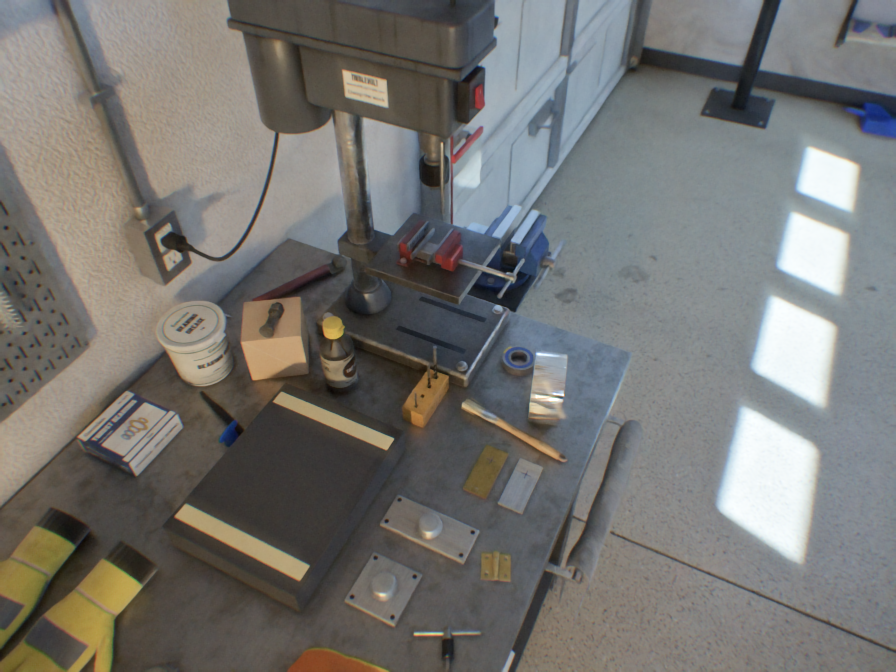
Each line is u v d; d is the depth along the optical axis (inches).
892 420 91.16
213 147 49.14
